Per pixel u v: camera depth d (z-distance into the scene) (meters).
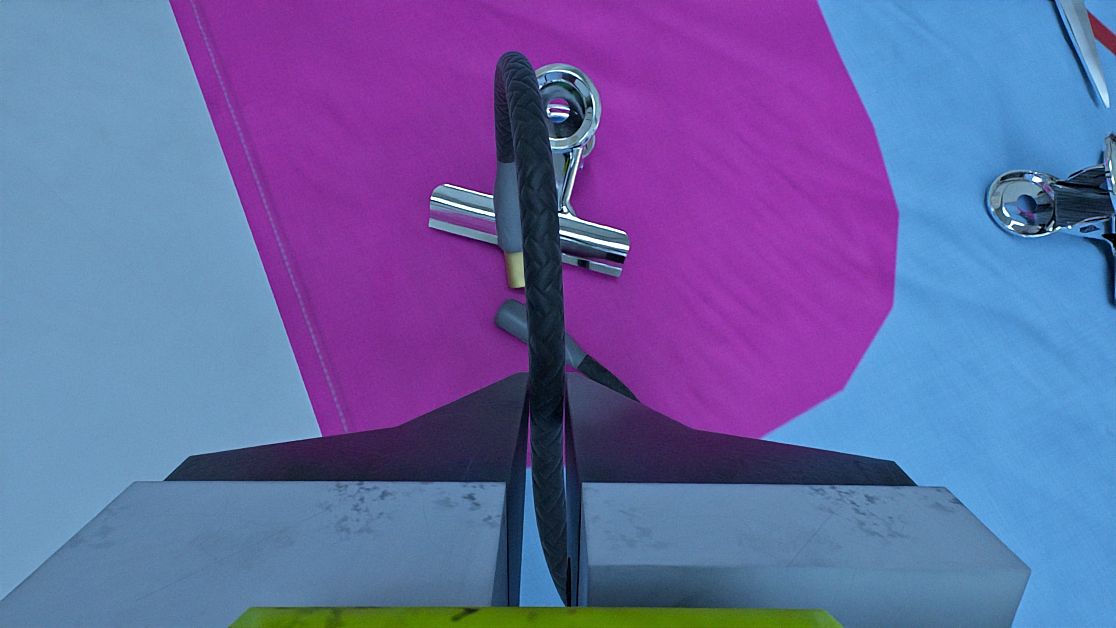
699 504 0.055
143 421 0.201
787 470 0.065
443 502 0.055
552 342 0.103
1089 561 0.211
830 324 0.227
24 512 0.192
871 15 0.265
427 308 0.217
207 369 0.207
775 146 0.245
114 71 0.233
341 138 0.232
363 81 0.239
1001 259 0.239
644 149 0.240
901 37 0.264
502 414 0.085
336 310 0.214
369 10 0.247
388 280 0.218
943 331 0.229
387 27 0.246
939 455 0.217
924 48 0.263
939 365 0.226
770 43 0.258
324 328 0.212
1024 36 0.268
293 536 0.051
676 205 0.235
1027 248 0.241
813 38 0.260
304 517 0.053
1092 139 0.257
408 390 0.209
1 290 0.209
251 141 0.229
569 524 0.085
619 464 0.065
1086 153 0.255
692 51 0.254
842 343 0.225
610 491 0.057
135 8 0.241
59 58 0.233
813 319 0.227
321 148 0.230
